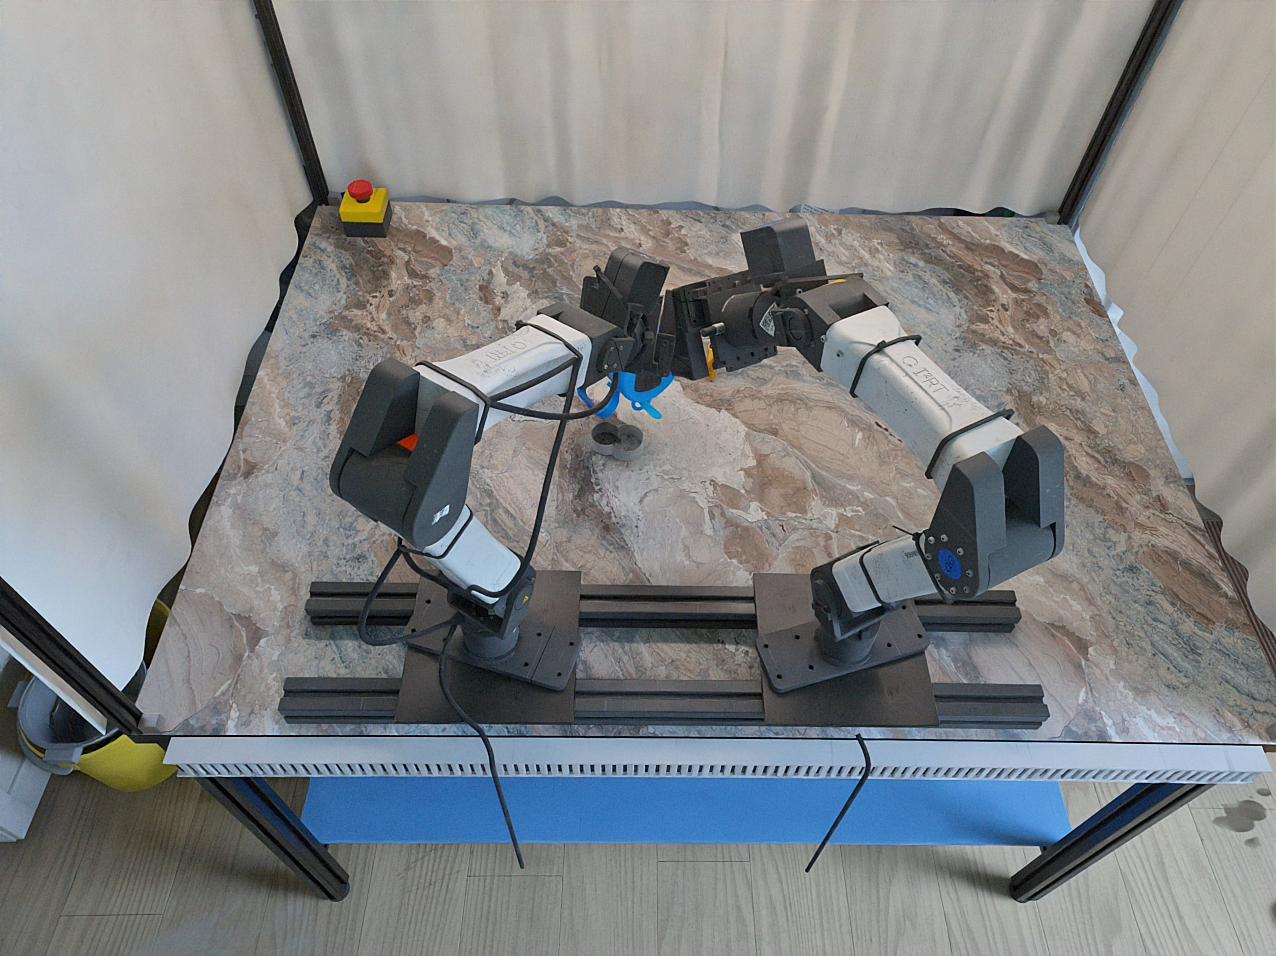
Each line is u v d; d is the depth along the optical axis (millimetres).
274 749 1023
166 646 1091
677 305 961
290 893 1698
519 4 1375
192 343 1181
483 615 992
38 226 891
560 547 1196
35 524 891
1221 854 1805
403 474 699
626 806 1586
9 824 1700
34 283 893
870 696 1034
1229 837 1826
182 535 1154
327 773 1045
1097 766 1046
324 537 1193
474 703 1012
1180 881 1771
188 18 1185
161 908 1677
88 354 980
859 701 1030
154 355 1088
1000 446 700
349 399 1341
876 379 768
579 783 1607
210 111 1242
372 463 715
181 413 1155
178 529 1144
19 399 870
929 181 1623
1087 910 1732
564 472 1273
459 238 1577
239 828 1765
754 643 1121
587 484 1261
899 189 1627
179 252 1165
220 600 1131
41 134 883
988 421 712
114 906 1677
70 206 928
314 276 1503
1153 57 1481
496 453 1289
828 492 1268
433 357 1400
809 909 1712
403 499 700
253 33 1378
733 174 1602
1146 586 1193
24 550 871
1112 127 1507
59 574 923
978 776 1069
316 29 1410
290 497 1230
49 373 895
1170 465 1321
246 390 2343
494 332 1438
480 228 1596
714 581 1173
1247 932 1721
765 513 1242
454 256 1547
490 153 1576
